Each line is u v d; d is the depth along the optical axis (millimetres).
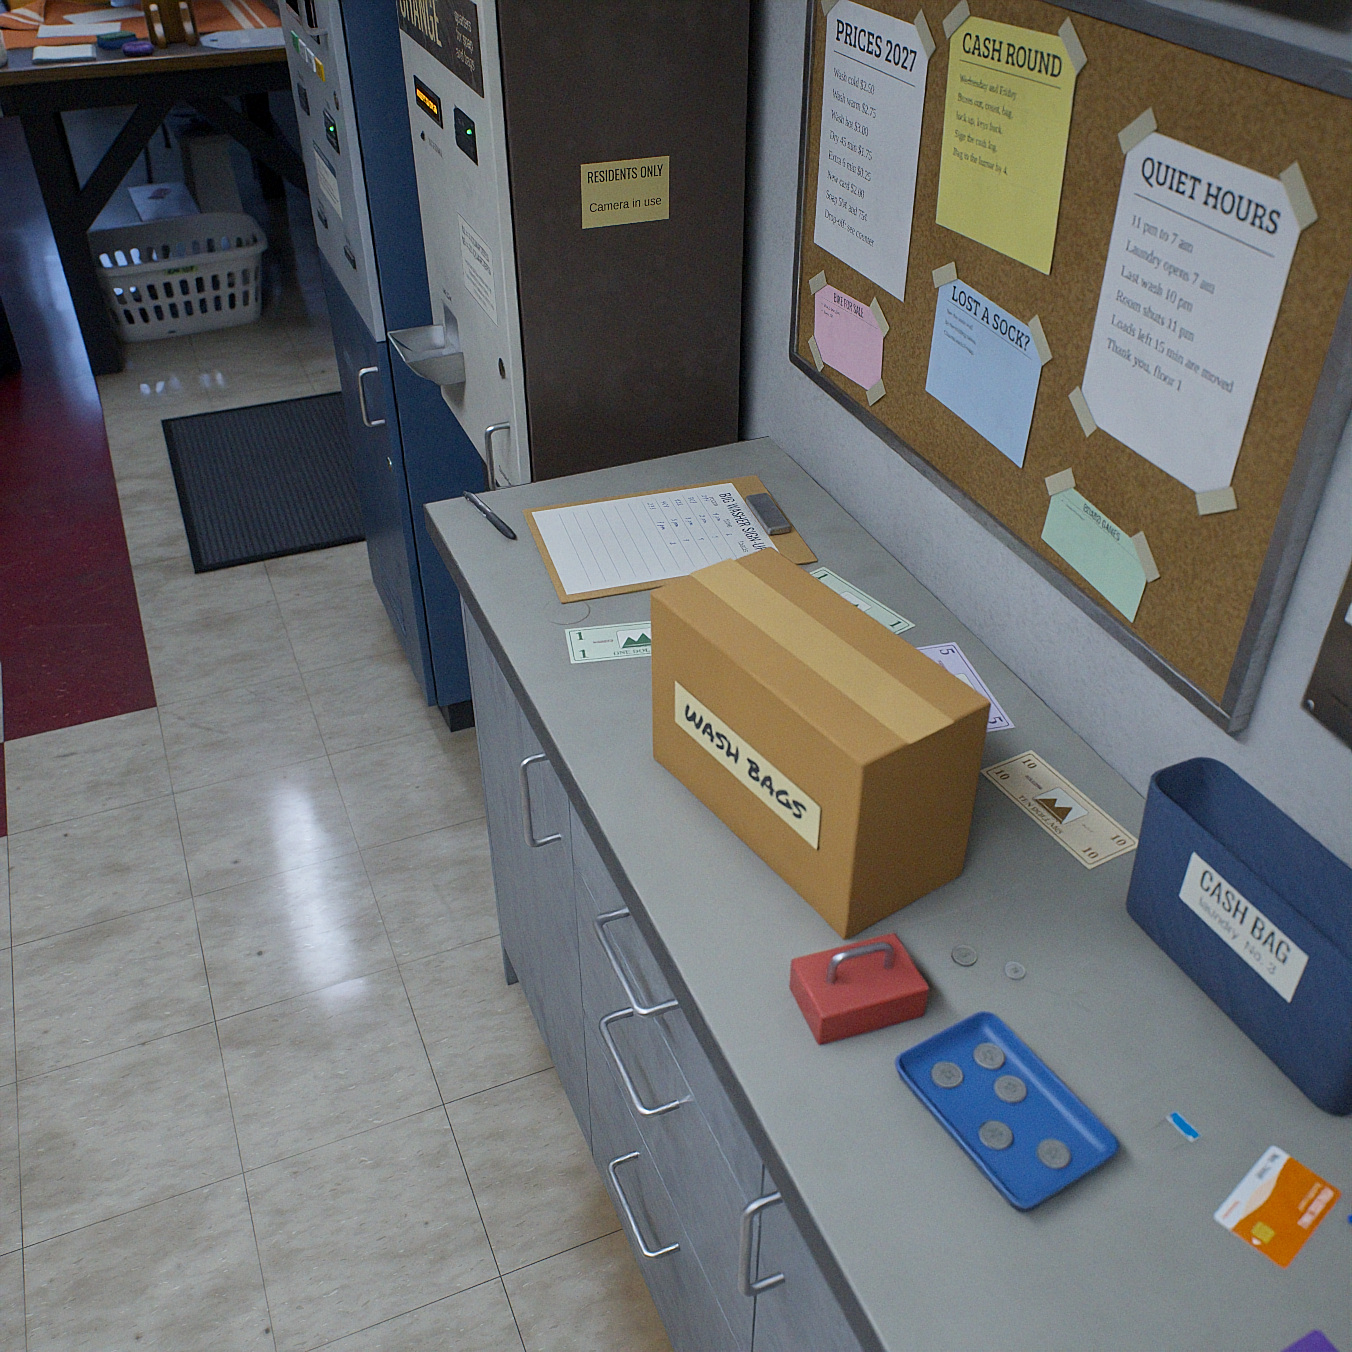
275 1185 1989
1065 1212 954
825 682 1117
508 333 1780
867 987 1069
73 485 3672
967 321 1409
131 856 2535
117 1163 2018
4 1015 2237
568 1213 1955
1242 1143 999
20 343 4432
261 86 3923
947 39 1329
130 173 5902
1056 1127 1006
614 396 1893
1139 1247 933
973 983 1119
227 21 4094
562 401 1865
